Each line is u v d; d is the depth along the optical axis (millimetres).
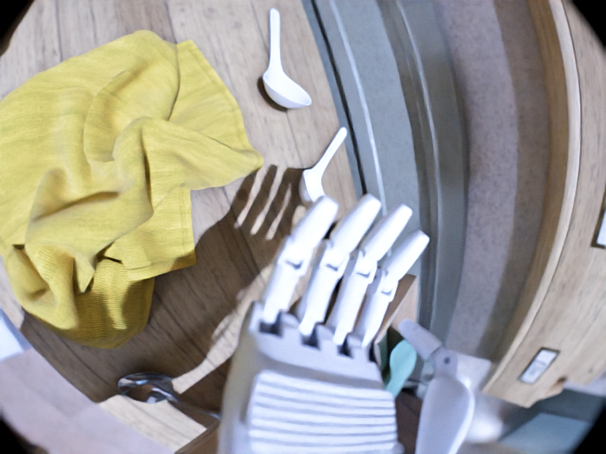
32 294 75
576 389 147
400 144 287
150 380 165
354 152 350
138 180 106
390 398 83
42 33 60
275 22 205
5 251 73
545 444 152
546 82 108
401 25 186
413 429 428
